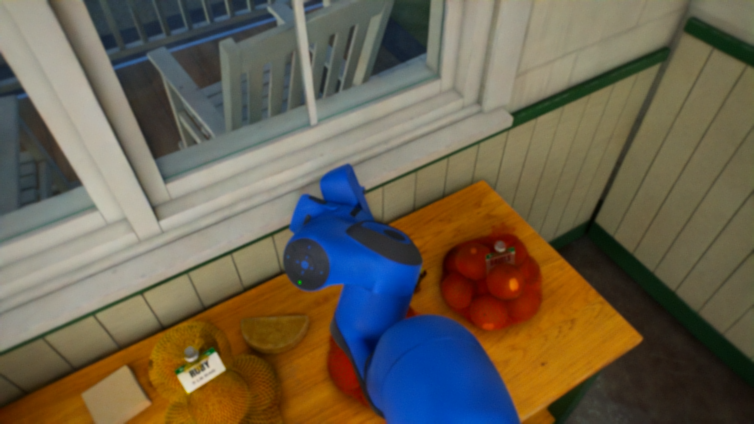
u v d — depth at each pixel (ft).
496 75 4.066
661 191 5.962
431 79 4.138
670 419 5.748
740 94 4.785
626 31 4.659
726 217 5.384
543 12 3.927
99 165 2.960
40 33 2.377
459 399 1.365
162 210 3.509
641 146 5.958
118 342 3.865
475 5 3.654
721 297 5.823
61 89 2.583
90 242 3.347
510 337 3.641
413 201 4.639
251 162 3.706
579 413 5.804
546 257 4.063
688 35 4.980
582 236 7.357
